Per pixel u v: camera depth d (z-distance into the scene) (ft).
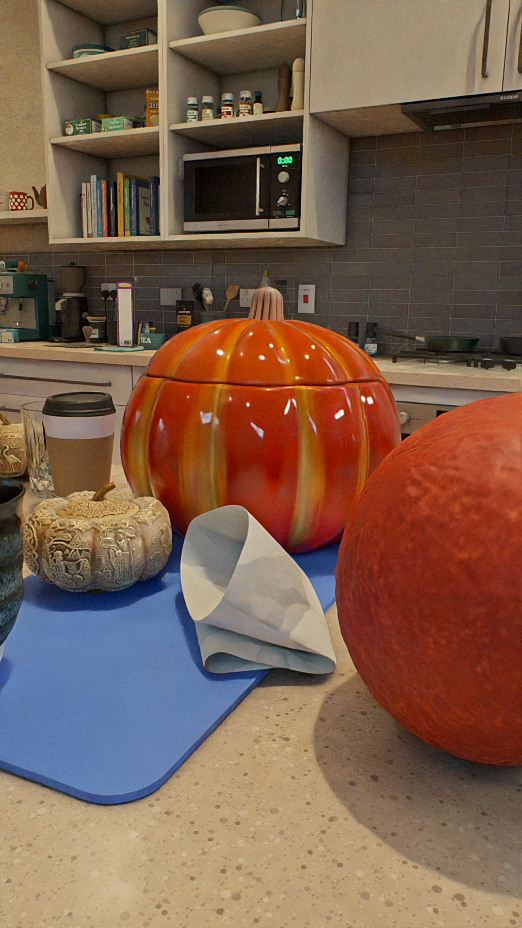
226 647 1.215
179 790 0.948
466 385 6.986
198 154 8.703
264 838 0.866
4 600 1.112
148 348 9.701
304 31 8.034
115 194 9.902
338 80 7.720
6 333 10.561
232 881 0.800
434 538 0.837
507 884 0.804
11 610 1.132
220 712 1.103
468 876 0.814
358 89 7.640
